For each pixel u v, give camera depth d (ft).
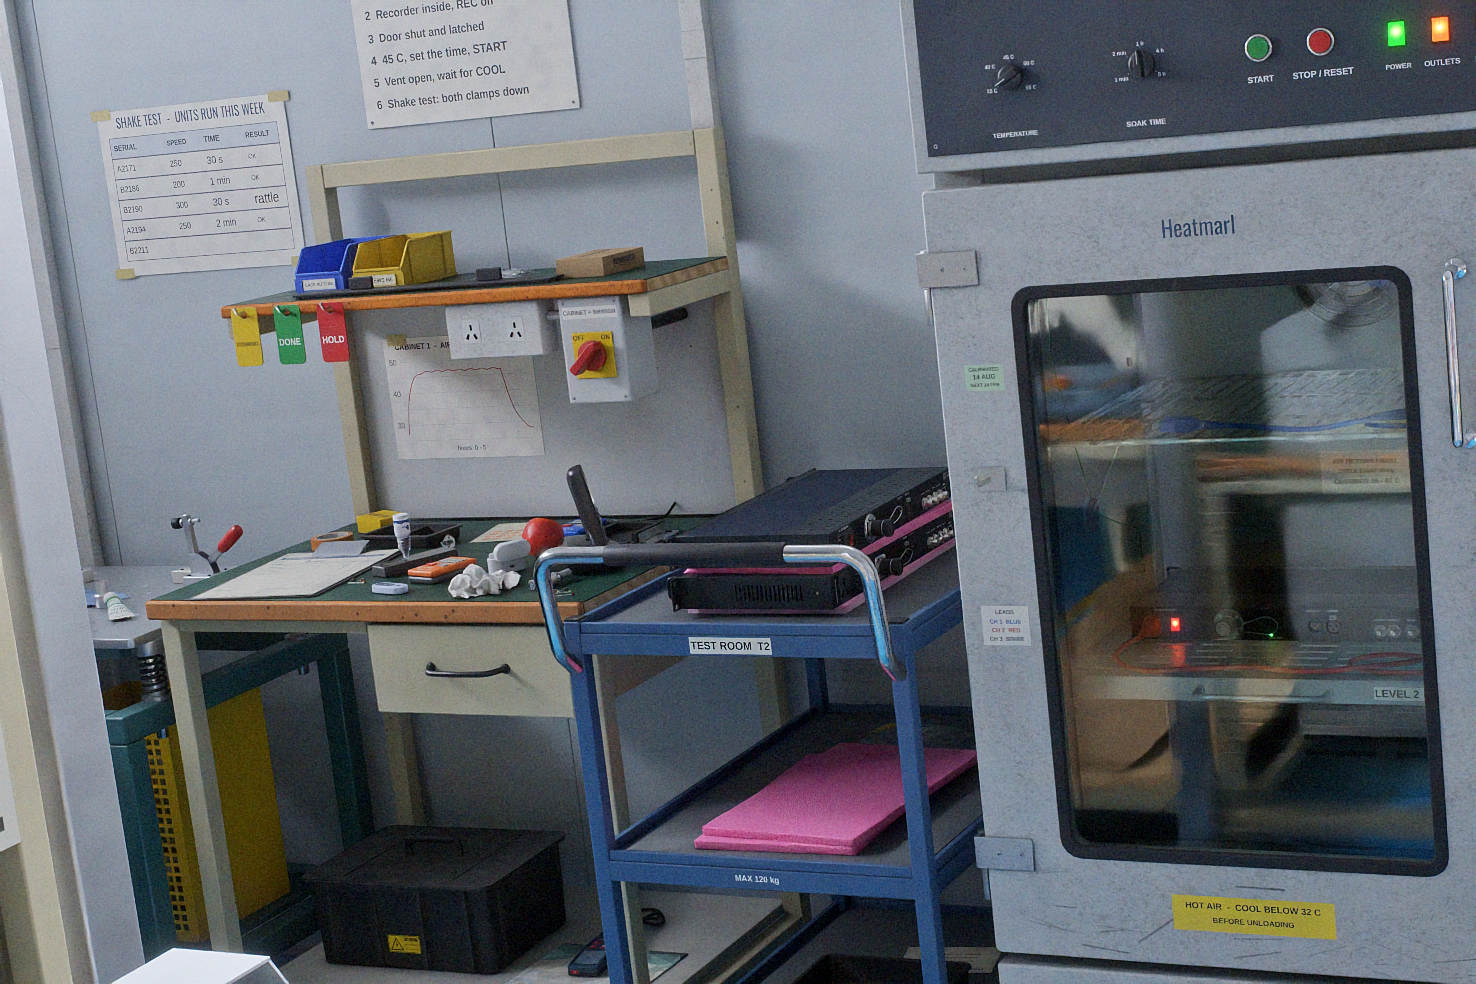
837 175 12.992
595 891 14.357
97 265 15.334
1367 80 9.177
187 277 15.041
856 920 13.365
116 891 6.629
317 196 14.207
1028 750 10.365
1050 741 10.312
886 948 12.916
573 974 13.045
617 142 13.267
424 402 14.263
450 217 14.113
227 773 14.220
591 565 12.348
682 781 14.200
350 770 14.866
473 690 12.183
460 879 13.237
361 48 14.128
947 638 13.262
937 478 11.948
